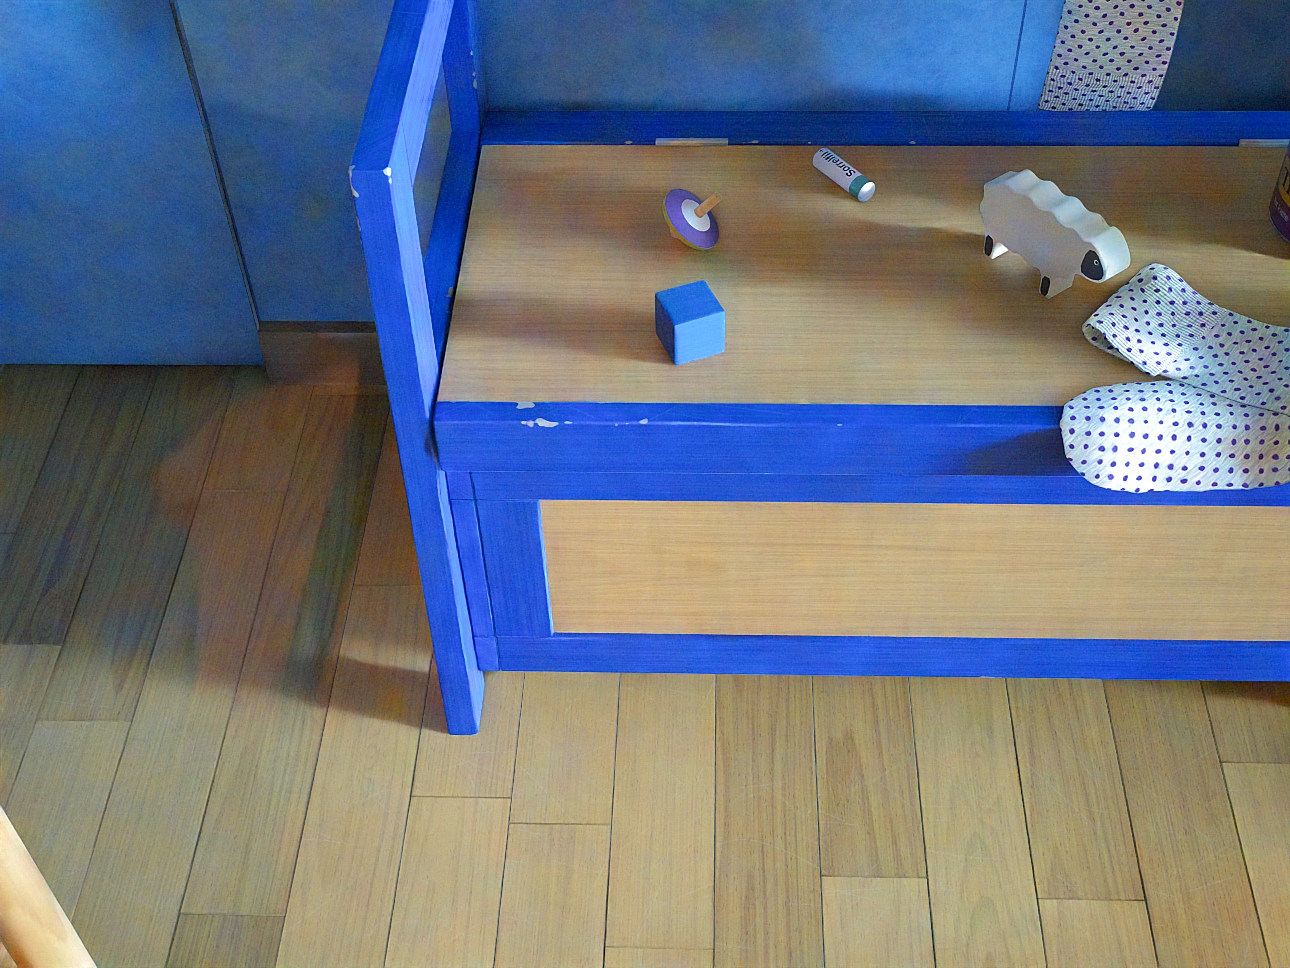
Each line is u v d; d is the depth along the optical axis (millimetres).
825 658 1111
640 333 979
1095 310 984
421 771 1121
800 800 1098
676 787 1108
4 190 1269
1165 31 1058
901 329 976
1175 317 969
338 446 1340
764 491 989
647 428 926
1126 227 1039
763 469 948
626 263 1025
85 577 1249
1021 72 1161
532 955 1025
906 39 1144
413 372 906
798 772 1114
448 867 1069
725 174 1087
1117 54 1077
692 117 1134
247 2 1139
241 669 1186
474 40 1091
